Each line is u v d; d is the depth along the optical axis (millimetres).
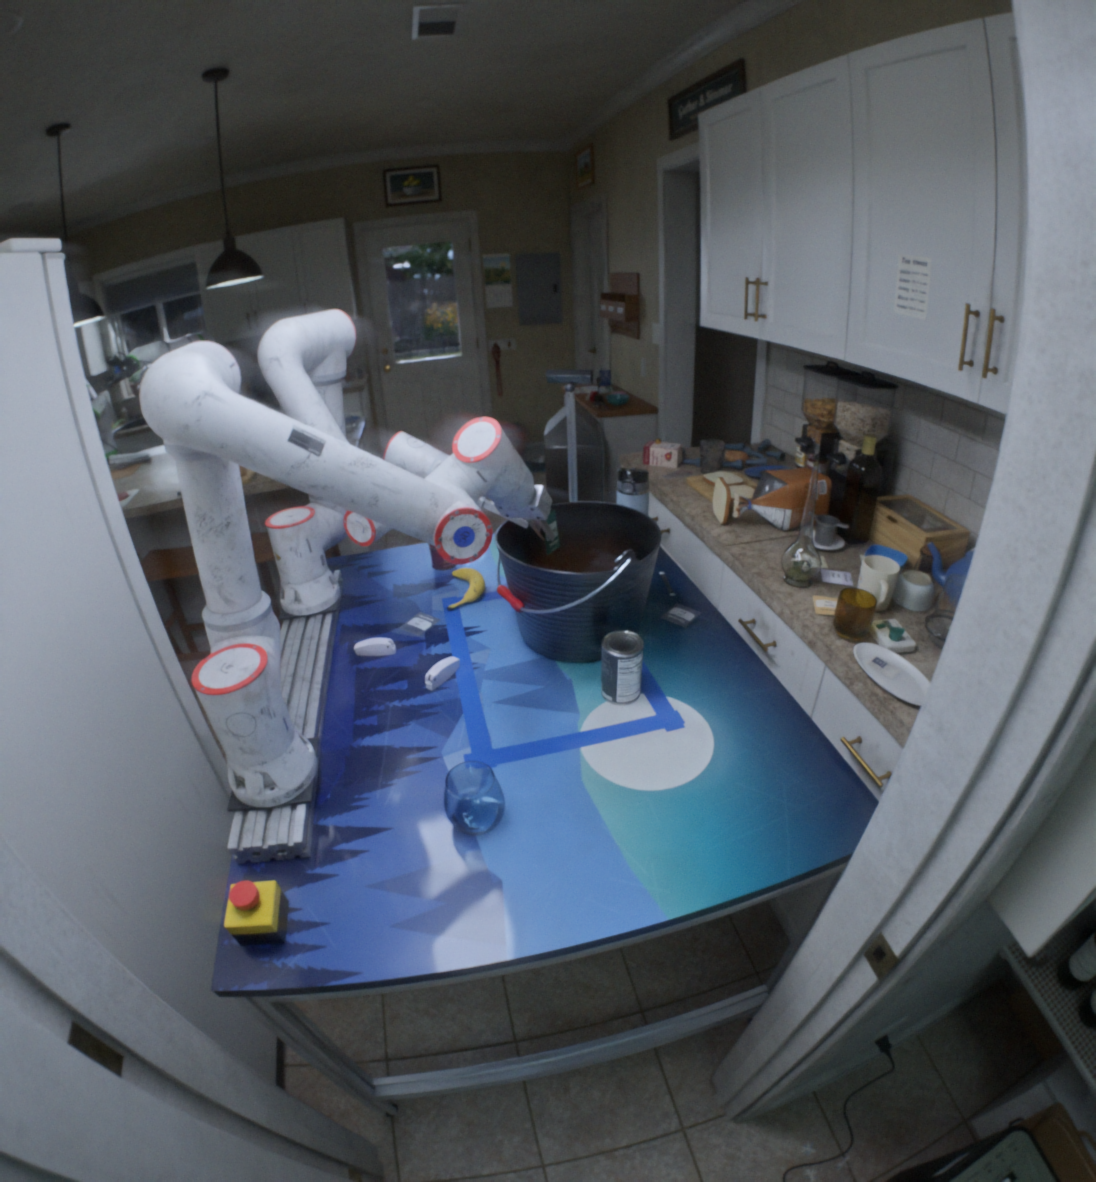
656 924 660
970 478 1226
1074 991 630
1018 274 704
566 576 1002
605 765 906
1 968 260
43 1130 182
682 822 795
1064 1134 454
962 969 723
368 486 682
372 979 602
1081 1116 477
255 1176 403
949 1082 870
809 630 1086
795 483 1411
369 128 2994
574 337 4616
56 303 709
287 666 1110
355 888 719
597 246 4044
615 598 1045
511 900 702
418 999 1281
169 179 3022
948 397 1246
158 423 571
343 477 665
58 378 735
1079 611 285
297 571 1232
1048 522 296
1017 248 683
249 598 825
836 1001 588
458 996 1291
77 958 359
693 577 1642
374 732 996
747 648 1148
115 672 859
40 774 600
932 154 789
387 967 618
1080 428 257
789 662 1185
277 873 735
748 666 1097
